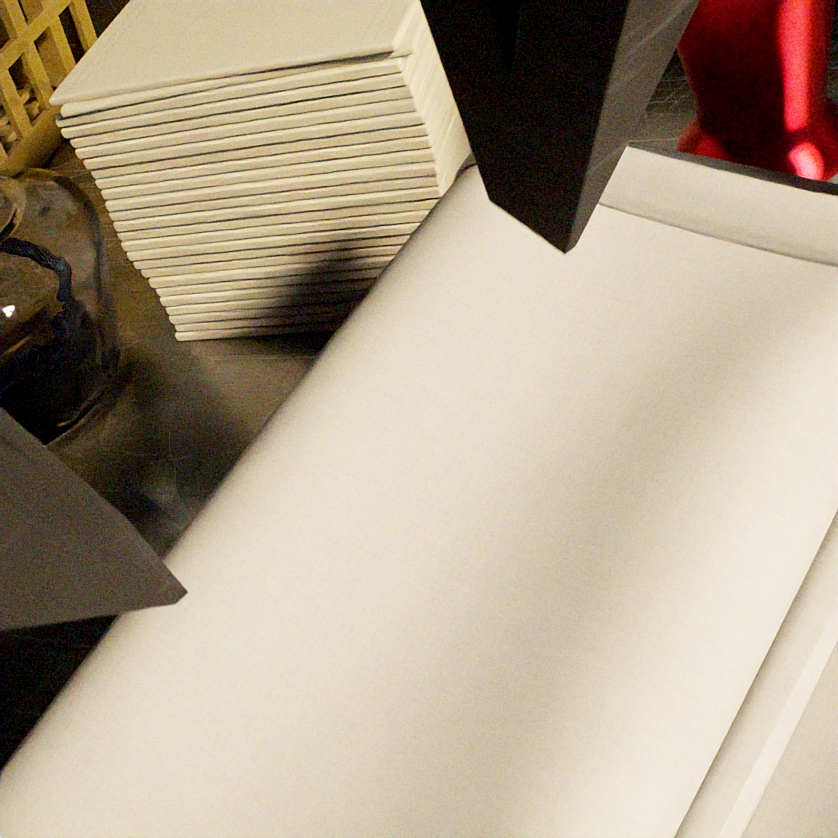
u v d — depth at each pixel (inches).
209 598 6.93
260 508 7.16
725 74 9.62
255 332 12.30
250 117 10.27
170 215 11.38
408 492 7.01
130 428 11.90
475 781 5.79
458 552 6.72
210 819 6.31
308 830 6.11
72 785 6.55
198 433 11.53
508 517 6.72
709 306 6.92
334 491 7.10
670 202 7.35
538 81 3.64
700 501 6.08
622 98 3.52
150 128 10.62
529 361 7.23
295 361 11.89
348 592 6.79
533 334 7.32
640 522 6.18
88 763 6.59
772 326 6.55
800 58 9.42
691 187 7.28
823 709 6.32
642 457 6.45
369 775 6.15
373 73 9.65
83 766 6.59
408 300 7.66
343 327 7.89
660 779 5.50
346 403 7.38
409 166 10.26
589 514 6.42
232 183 10.90
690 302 7.01
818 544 6.18
